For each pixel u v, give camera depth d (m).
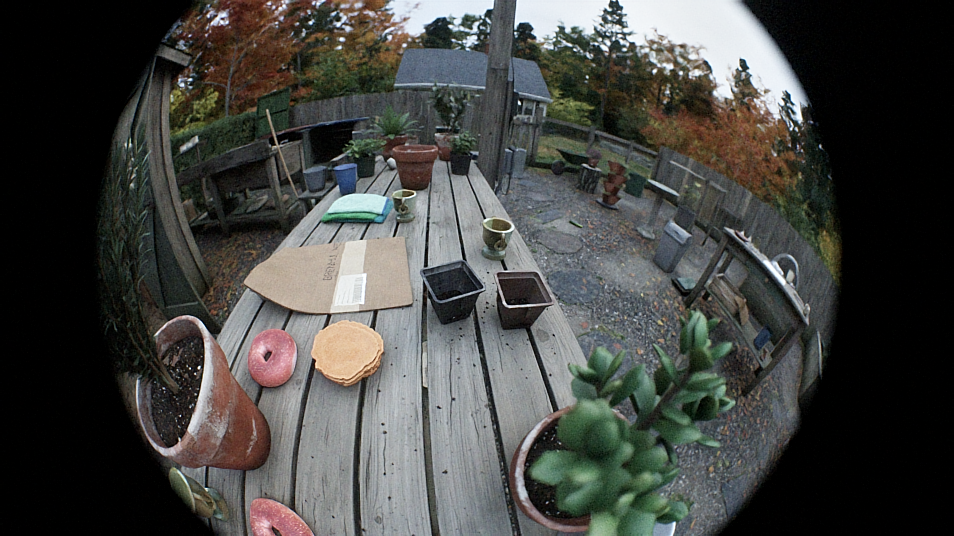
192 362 0.086
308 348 0.259
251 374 0.183
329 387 0.222
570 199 3.366
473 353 0.292
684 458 0.494
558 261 1.925
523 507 0.084
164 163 0.473
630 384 0.088
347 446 0.168
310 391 0.210
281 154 1.568
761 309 1.167
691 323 0.064
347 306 0.328
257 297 0.310
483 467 0.170
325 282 0.363
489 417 0.220
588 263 1.940
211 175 1.325
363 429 0.189
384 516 0.111
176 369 0.068
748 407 0.496
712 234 3.183
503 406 0.232
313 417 0.184
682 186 4.319
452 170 0.961
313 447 0.154
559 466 0.051
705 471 0.341
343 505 0.109
